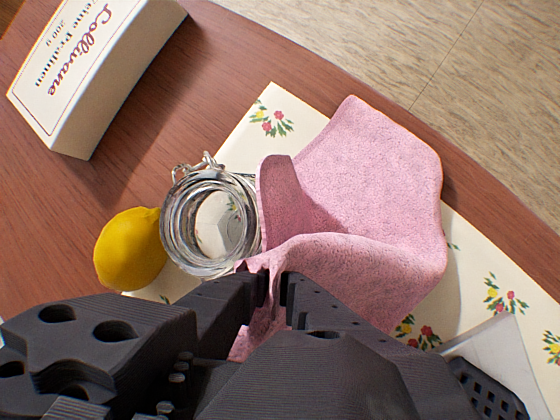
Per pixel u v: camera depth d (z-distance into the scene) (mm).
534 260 176
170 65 255
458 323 187
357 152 205
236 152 233
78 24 234
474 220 190
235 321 91
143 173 252
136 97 261
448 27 971
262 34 236
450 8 971
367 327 72
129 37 225
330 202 211
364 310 177
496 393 145
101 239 204
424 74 987
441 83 970
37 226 284
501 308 180
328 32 1080
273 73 231
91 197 265
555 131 855
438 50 978
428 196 182
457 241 192
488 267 185
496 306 181
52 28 244
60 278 270
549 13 876
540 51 878
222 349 80
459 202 193
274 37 234
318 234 130
